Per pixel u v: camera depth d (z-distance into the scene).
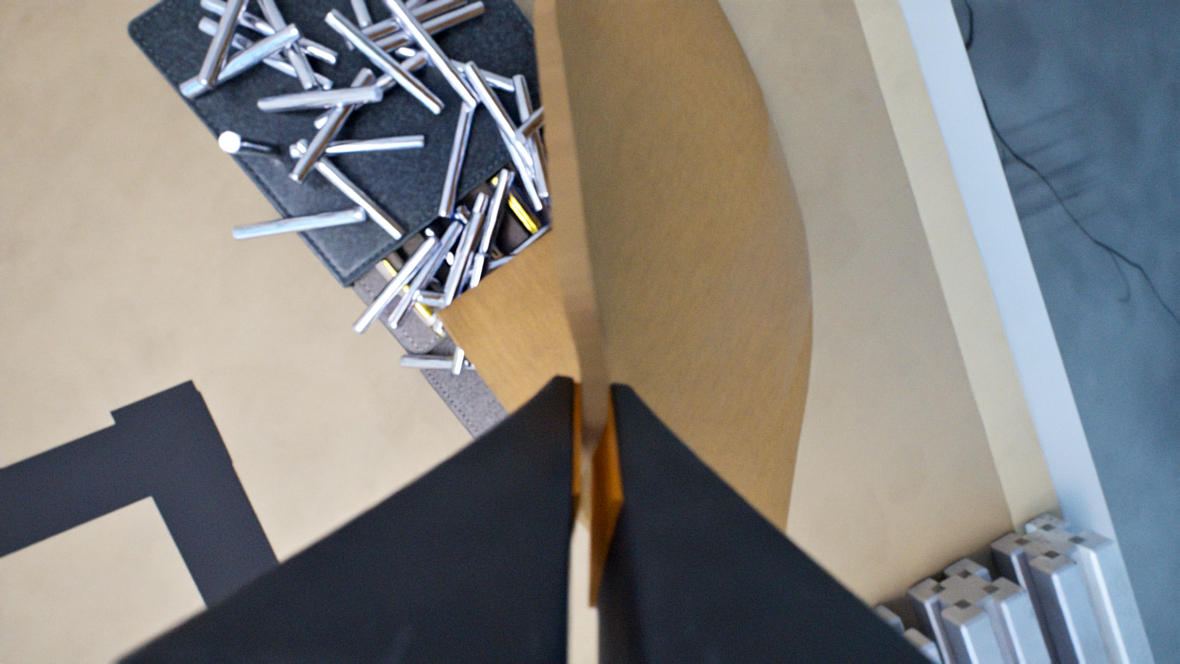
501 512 0.077
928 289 0.342
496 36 0.267
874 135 0.332
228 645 0.055
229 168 0.273
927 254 0.341
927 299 0.342
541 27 0.109
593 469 0.113
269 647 0.055
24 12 0.256
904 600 0.347
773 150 0.222
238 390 0.277
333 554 0.066
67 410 0.264
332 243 0.257
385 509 0.075
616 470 0.092
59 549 0.266
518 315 0.238
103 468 0.268
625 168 0.150
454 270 0.257
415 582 0.065
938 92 0.342
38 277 0.260
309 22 0.252
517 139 0.248
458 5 0.257
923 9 0.338
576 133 0.110
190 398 0.273
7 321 0.259
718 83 0.202
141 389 0.270
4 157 0.256
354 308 0.285
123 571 0.271
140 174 0.266
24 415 0.261
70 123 0.260
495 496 0.080
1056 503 0.364
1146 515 1.470
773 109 0.321
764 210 0.206
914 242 0.339
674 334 0.169
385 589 0.063
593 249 0.104
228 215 0.273
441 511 0.076
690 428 0.175
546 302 0.241
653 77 0.168
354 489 0.288
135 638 0.273
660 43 0.177
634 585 0.072
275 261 0.278
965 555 0.353
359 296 0.283
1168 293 1.457
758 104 0.225
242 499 0.279
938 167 0.340
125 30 0.263
